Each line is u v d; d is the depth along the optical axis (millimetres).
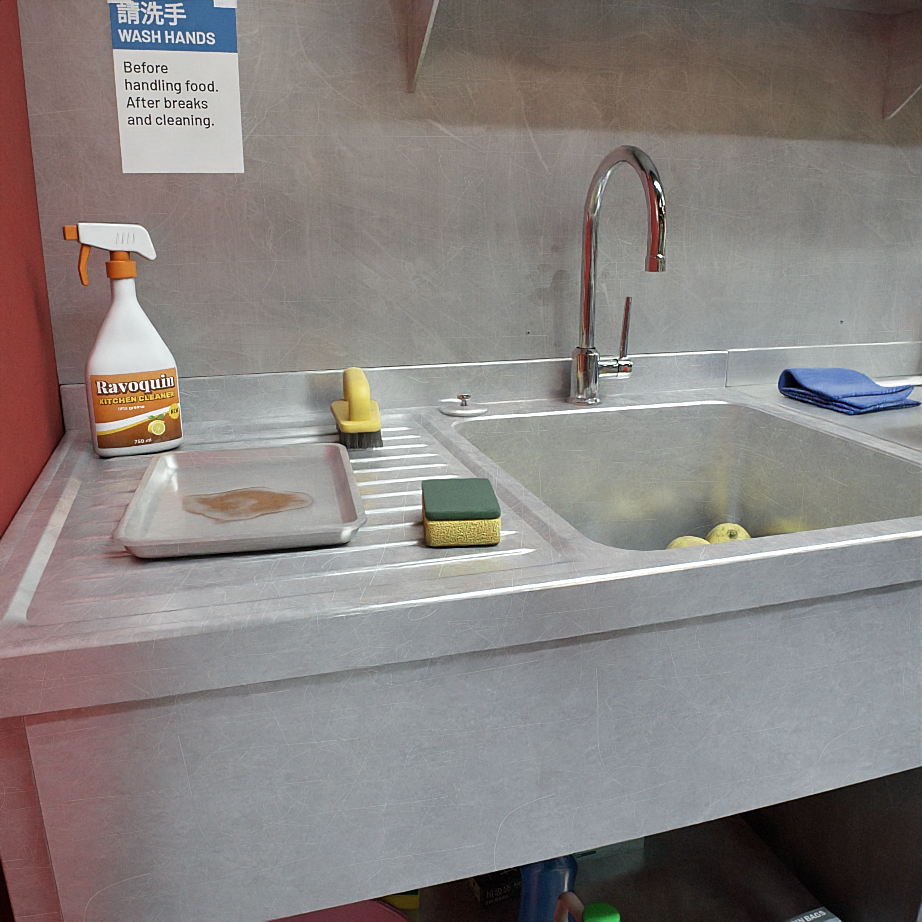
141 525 751
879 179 1375
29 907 605
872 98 1332
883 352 1460
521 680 659
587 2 1160
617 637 675
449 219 1185
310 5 1059
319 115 1098
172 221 1079
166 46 1022
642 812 734
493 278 1226
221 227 1099
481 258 1213
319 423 1152
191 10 1020
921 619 775
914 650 783
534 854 711
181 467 930
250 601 609
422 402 1229
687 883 1257
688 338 1347
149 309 1099
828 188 1351
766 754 761
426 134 1144
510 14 1134
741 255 1336
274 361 1165
